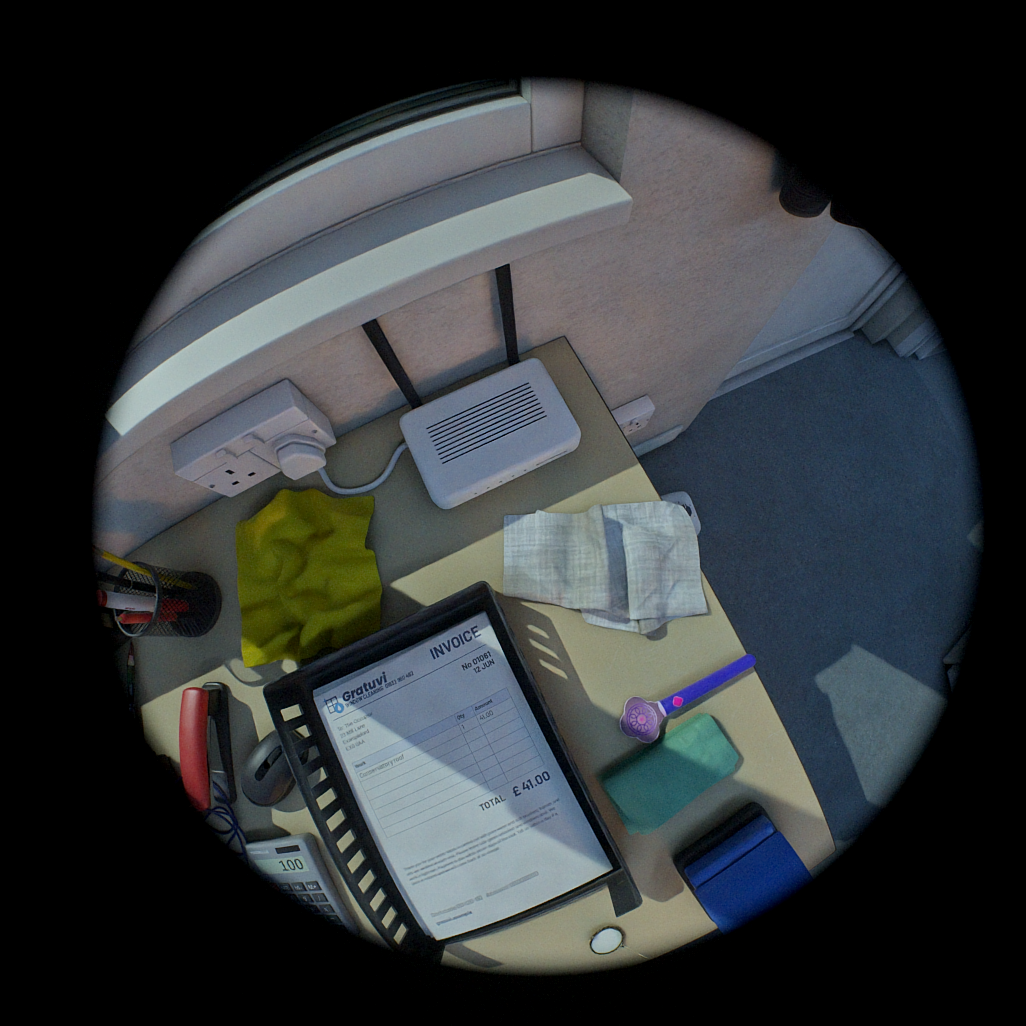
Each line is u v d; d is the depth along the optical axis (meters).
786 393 1.298
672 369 0.777
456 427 0.447
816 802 0.382
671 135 0.292
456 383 0.498
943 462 1.240
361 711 0.393
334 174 0.270
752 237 0.479
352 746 0.385
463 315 0.404
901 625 1.117
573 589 0.430
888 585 1.146
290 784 0.378
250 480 0.414
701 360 0.799
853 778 1.018
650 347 0.653
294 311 0.295
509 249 0.317
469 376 0.505
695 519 0.978
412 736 0.388
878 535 1.183
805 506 1.208
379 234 0.312
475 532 0.455
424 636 0.426
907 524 1.190
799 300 0.985
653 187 0.346
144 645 0.427
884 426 1.270
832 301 1.085
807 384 1.306
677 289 0.528
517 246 0.318
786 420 1.275
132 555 0.453
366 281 0.300
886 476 1.228
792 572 1.162
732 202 0.402
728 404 1.289
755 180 0.377
